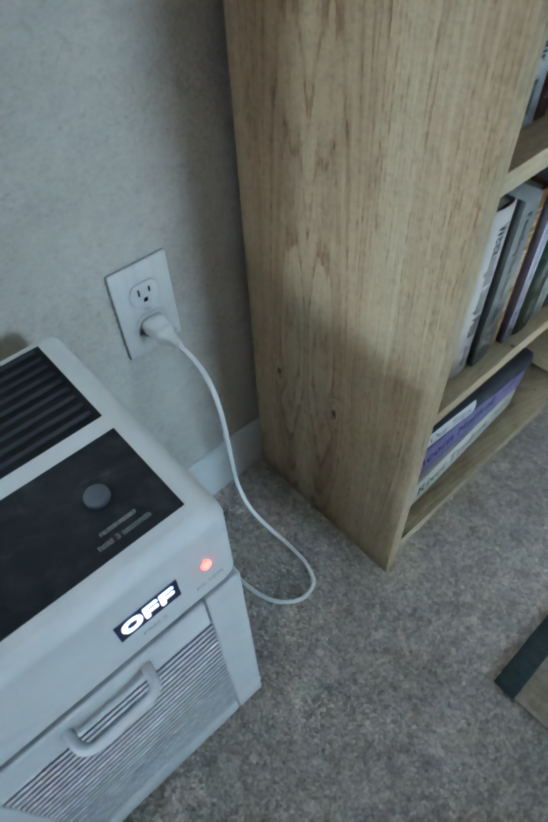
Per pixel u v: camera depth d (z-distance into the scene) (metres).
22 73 0.418
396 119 0.406
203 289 0.672
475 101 0.356
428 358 0.518
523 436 0.993
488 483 0.937
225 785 0.688
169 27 0.471
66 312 0.561
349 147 0.453
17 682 0.335
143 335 0.641
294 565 0.858
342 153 0.462
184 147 0.545
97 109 0.469
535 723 0.720
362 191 0.468
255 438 0.928
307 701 0.742
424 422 0.575
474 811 0.665
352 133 0.443
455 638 0.786
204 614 0.471
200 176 0.577
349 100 0.428
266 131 0.516
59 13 0.412
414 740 0.712
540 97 0.426
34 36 0.410
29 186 0.467
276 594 0.831
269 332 0.715
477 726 0.719
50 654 0.342
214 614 0.486
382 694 0.745
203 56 0.506
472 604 0.815
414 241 0.455
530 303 0.639
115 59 0.456
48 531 0.379
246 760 0.703
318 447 0.788
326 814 0.667
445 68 0.359
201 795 0.682
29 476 0.407
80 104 0.458
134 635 0.405
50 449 0.421
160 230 0.581
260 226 0.604
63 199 0.493
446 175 0.400
